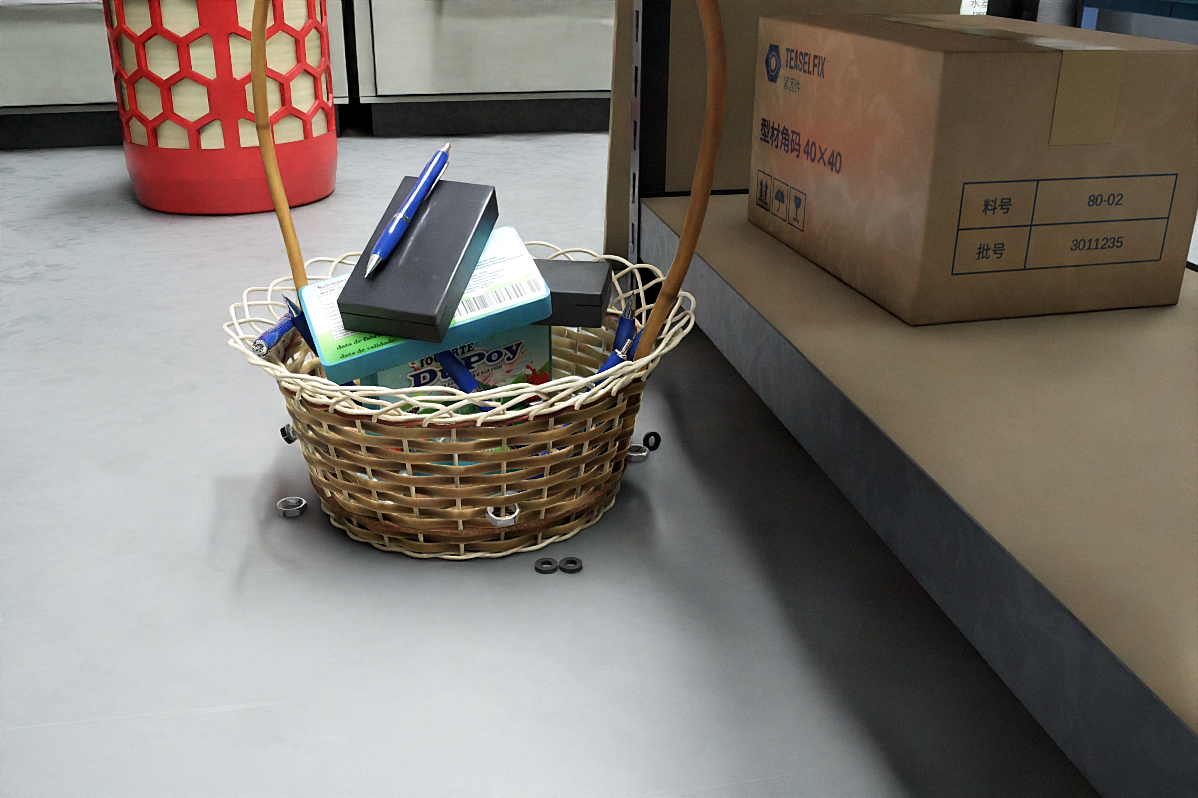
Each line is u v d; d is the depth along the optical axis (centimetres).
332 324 69.8
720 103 64.0
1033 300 76.4
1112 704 40.4
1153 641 41.8
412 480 66.5
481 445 65.4
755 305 78.8
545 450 67.4
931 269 73.3
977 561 49.4
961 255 73.5
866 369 67.6
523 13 201.3
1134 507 51.6
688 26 115.2
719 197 110.0
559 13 202.6
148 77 144.7
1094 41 76.0
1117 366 68.5
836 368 67.7
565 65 206.5
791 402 70.8
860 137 78.8
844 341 72.1
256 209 152.9
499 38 202.2
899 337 72.9
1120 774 40.2
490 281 71.8
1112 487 53.5
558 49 205.1
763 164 96.1
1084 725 42.2
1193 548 48.2
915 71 70.8
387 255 69.1
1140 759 39.0
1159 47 73.0
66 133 198.3
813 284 83.5
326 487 71.5
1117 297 78.1
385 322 67.9
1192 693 38.9
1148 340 72.9
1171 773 37.4
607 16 204.5
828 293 81.5
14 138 196.8
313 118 156.2
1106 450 57.3
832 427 64.6
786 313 77.2
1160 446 57.8
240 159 148.9
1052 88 70.4
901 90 72.7
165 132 148.1
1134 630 42.5
